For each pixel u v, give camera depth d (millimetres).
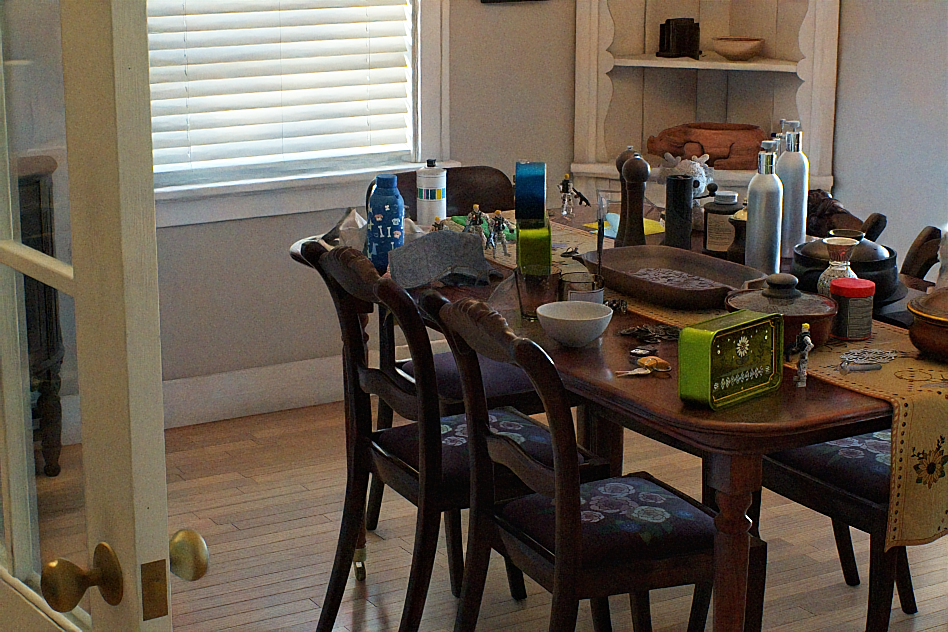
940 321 2998
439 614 3949
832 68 5413
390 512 4551
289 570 4187
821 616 3942
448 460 3523
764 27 5666
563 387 2943
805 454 3558
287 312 5337
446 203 4288
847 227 3923
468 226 3853
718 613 2937
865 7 5293
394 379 4192
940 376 2979
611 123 5751
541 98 5619
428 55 5370
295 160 5249
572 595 3052
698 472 4845
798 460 3555
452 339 3239
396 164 5416
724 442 2836
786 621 3917
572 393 4098
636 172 3751
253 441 5088
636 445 5061
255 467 4876
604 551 3098
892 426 2839
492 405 3994
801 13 5512
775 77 5651
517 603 4008
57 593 1703
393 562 4235
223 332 5247
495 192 4332
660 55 5662
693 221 4091
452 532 4012
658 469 4868
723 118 5887
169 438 5111
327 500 4633
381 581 4126
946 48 5039
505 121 5572
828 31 5391
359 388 3703
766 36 5664
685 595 4052
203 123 5105
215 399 5253
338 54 5260
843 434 2914
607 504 3262
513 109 5577
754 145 5568
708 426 2750
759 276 3465
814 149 5493
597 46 5613
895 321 3307
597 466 3558
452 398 3984
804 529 4443
